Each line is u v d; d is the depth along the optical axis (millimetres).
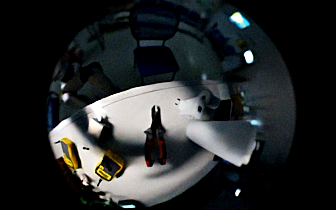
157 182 183
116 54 651
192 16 740
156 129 176
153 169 181
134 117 165
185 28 1313
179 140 220
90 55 396
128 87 795
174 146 213
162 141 173
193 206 1039
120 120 149
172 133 210
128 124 158
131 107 161
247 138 58
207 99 208
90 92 531
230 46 1376
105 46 510
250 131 62
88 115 104
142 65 461
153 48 487
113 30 463
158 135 170
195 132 179
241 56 1181
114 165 110
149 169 175
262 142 212
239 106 366
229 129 96
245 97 707
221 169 483
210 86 298
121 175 133
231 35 1023
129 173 146
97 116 119
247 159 51
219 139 105
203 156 278
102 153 117
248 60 1015
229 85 434
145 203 146
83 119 94
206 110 278
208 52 1678
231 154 75
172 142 210
